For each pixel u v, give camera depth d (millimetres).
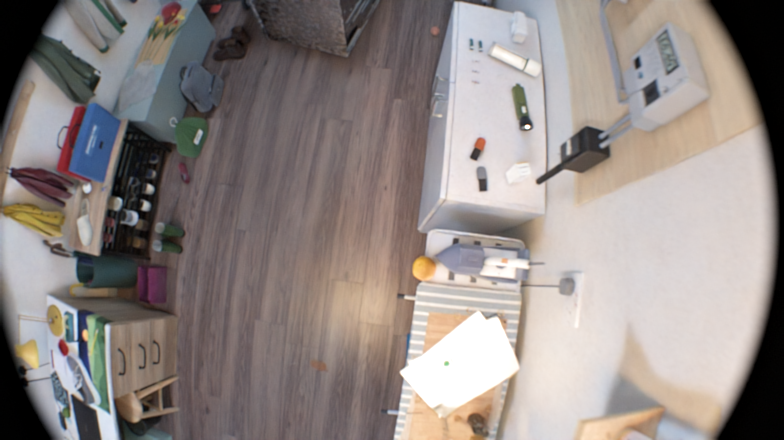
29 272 1079
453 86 1204
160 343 1684
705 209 413
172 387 1855
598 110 809
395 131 2077
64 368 1130
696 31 364
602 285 750
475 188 1152
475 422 966
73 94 1222
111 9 1226
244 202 2018
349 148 2062
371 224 2003
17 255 983
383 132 2076
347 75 2129
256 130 2079
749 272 285
